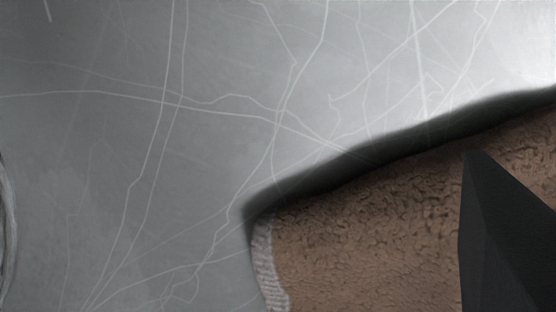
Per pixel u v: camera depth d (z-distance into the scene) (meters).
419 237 0.257
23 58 0.266
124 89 0.268
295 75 0.268
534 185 0.261
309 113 0.269
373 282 0.268
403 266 0.262
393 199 0.258
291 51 0.267
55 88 0.267
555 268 0.104
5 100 0.268
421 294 0.264
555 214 0.112
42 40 0.265
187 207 0.273
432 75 0.268
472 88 0.269
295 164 0.272
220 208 0.273
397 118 0.270
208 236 0.275
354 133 0.270
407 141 0.271
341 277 0.267
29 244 0.274
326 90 0.268
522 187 0.117
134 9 0.264
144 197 0.273
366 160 0.272
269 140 0.270
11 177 0.271
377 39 0.266
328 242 0.263
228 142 0.270
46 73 0.267
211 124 0.269
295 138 0.270
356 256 0.263
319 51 0.267
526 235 0.109
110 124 0.269
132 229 0.274
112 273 0.276
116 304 0.277
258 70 0.267
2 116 0.268
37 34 0.265
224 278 0.277
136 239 0.274
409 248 0.258
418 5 0.265
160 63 0.267
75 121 0.269
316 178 0.272
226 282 0.277
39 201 0.272
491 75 0.268
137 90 0.268
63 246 0.275
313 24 0.265
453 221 0.256
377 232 0.259
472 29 0.266
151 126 0.269
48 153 0.270
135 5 0.264
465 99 0.269
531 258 0.105
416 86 0.268
